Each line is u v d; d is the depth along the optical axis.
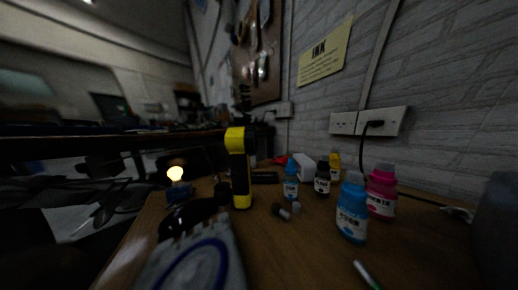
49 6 2.546
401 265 0.184
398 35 0.350
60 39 2.629
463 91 0.301
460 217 0.259
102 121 0.416
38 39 2.559
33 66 4.076
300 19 0.552
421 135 0.337
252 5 0.780
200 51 2.286
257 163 0.562
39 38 2.562
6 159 0.346
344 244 0.198
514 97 0.279
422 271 0.182
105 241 0.476
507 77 0.281
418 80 0.332
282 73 0.673
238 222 0.237
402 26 0.346
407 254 0.197
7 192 0.302
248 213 0.258
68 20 2.610
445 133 0.318
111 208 0.338
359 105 0.406
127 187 0.386
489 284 0.163
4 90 4.008
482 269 0.178
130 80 2.998
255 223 0.233
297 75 0.593
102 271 0.198
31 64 4.065
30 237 0.380
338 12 0.442
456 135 0.311
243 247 0.193
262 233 0.213
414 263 0.188
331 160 0.353
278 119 0.760
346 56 0.429
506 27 0.281
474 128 0.300
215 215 0.258
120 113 4.826
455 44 0.305
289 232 0.213
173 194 0.303
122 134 0.400
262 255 0.182
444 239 0.226
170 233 0.210
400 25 0.349
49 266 0.132
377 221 0.242
